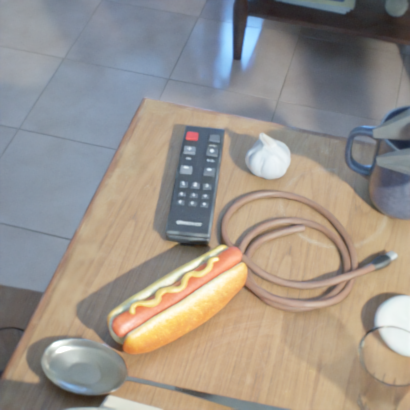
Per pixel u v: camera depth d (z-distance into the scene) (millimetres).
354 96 2219
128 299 764
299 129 997
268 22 2445
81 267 841
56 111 2144
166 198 911
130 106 2166
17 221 1879
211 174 907
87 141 2069
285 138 983
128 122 2122
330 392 749
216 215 895
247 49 2351
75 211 1905
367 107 2188
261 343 784
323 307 804
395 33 2157
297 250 864
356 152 970
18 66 2270
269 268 847
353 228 887
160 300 755
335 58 2332
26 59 2292
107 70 2268
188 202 880
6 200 1923
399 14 2194
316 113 2166
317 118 2153
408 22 2194
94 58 2303
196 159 926
